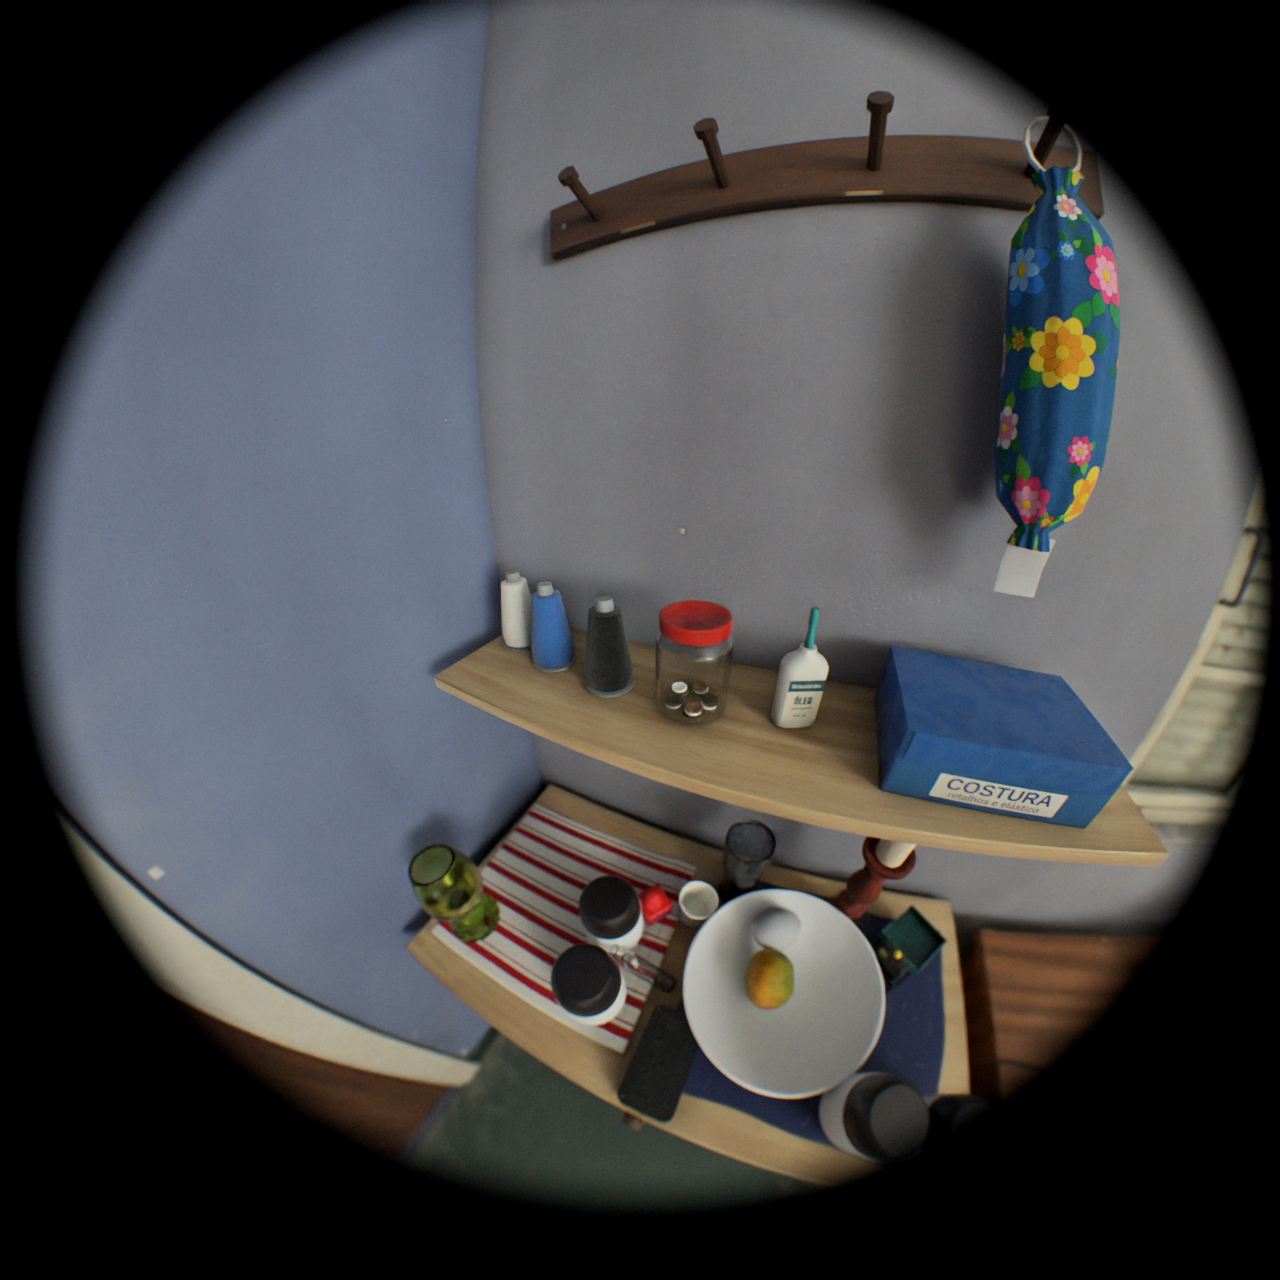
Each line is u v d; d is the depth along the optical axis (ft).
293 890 0.893
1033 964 0.905
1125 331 0.495
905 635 1.142
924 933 1.148
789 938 1.191
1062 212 0.365
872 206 0.715
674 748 1.042
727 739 1.068
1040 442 0.591
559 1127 1.367
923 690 0.862
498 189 1.146
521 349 1.405
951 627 1.056
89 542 0.404
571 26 0.686
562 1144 1.241
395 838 1.380
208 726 0.710
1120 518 0.672
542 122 0.945
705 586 1.429
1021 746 0.605
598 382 1.320
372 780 1.288
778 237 0.872
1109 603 0.751
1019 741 0.620
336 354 0.945
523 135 0.996
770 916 1.280
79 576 0.387
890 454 0.985
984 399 0.794
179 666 0.640
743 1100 0.710
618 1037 0.969
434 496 1.480
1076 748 0.548
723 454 1.223
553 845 1.935
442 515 1.538
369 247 0.901
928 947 1.080
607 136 0.901
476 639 1.835
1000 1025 0.727
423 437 1.367
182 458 0.597
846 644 1.253
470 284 1.358
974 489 0.895
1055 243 0.402
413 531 1.410
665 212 0.930
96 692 0.421
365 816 1.243
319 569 1.055
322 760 1.081
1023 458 0.634
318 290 0.809
